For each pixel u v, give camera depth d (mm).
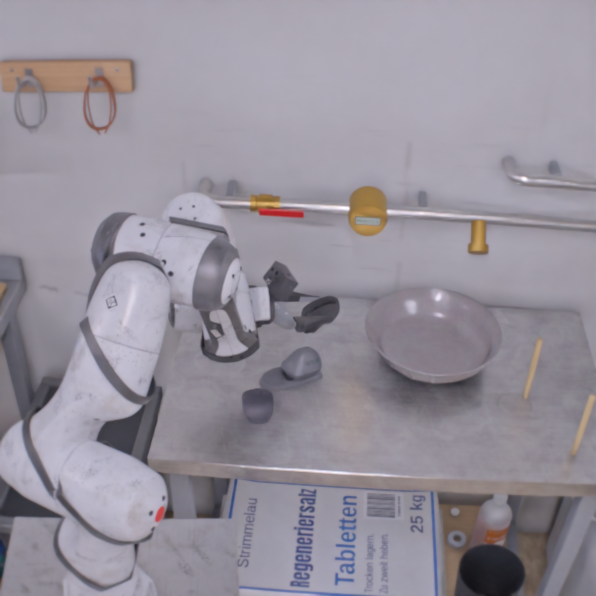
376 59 1675
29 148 1851
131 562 1196
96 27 1669
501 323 1956
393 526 2194
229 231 1294
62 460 1061
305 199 1887
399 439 1657
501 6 1584
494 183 1826
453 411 1722
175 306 1587
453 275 1981
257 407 1670
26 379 2199
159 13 1644
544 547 2492
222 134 1803
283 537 2159
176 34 1670
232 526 1457
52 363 2246
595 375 1815
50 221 1968
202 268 1136
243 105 1759
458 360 1827
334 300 1767
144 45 1689
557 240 1900
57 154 1857
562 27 1596
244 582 2043
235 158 1837
